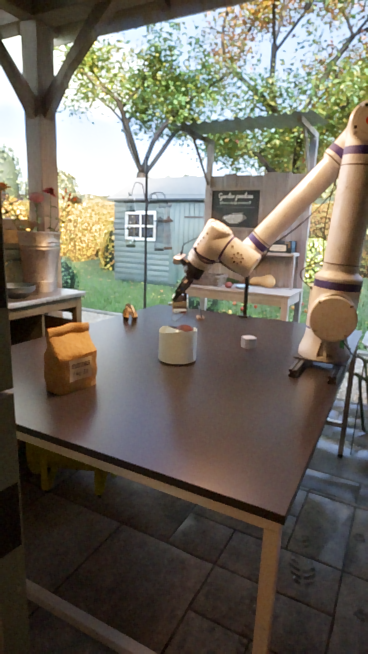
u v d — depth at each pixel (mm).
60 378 1252
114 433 1045
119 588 1487
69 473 2164
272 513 775
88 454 974
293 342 1973
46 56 2311
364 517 1907
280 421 1144
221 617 1389
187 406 1220
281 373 1534
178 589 1491
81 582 1506
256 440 1036
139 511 1893
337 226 1336
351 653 1285
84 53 2202
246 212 3214
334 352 1566
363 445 2562
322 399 1306
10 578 577
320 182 1452
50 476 2048
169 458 941
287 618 1394
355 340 2051
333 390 1385
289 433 1078
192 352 1597
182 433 1058
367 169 1267
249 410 1207
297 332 2174
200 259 1501
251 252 1460
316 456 2414
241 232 3270
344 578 1564
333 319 1363
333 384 1433
